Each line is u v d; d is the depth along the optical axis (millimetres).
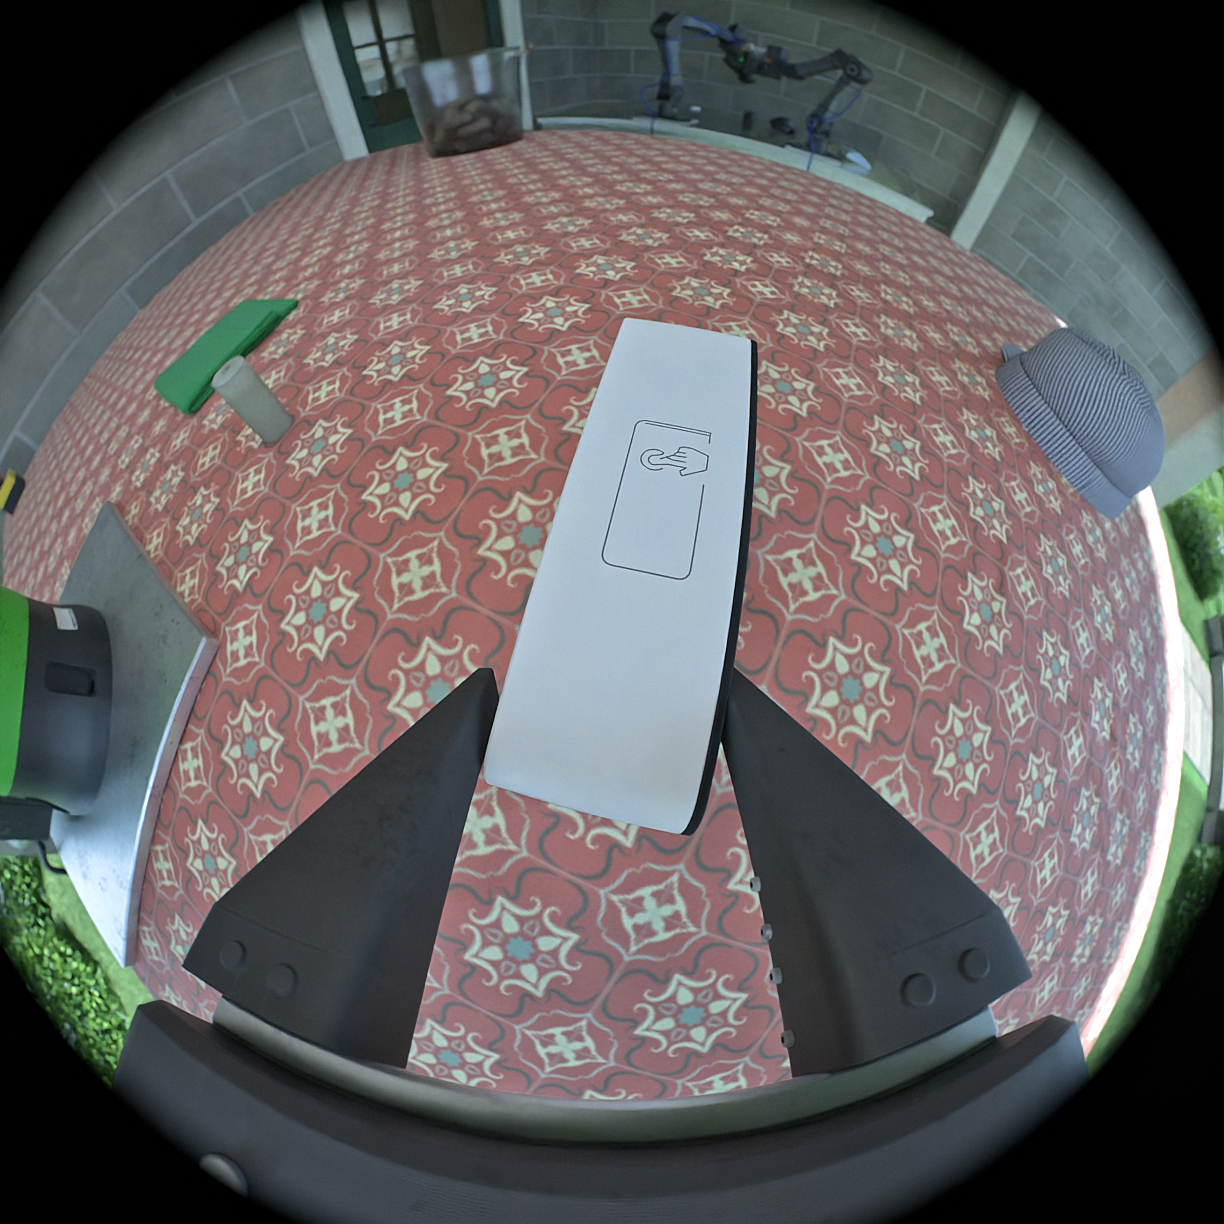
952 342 235
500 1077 106
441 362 215
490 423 198
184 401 212
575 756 84
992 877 122
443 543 178
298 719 155
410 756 70
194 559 182
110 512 187
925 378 215
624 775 82
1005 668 153
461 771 76
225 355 223
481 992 121
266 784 146
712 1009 117
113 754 133
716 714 85
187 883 126
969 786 138
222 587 175
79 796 110
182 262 452
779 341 218
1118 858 104
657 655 89
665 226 274
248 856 135
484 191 326
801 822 53
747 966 122
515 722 86
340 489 189
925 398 208
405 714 156
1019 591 166
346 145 576
